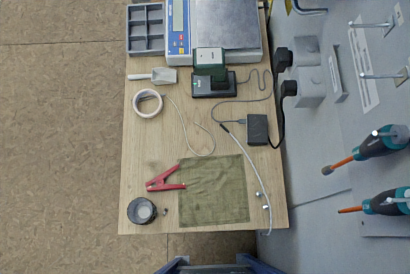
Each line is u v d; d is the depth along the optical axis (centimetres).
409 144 37.9
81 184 185.0
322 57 68.0
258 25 101.7
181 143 98.4
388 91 41.8
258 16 105.6
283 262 111.8
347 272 59.7
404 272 42.1
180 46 101.8
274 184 94.0
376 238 48.8
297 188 90.8
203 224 90.5
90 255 172.6
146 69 106.8
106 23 220.4
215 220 90.8
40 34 218.2
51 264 171.4
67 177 186.4
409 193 34.1
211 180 94.5
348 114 53.8
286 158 102.1
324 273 71.8
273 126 99.7
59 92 204.0
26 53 213.6
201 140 98.6
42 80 206.9
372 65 45.5
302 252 88.3
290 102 94.7
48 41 216.4
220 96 101.8
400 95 39.3
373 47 45.1
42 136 194.7
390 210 36.2
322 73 67.7
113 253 172.8
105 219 178.5
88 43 215.4
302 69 68.1
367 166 48.1
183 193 93.4
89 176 186.4
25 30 219.4
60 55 212.7
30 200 182.4
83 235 175.9
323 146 69.5
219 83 97.2
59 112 199.6
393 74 38.4
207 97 102.2
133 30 111.3
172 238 174.8
